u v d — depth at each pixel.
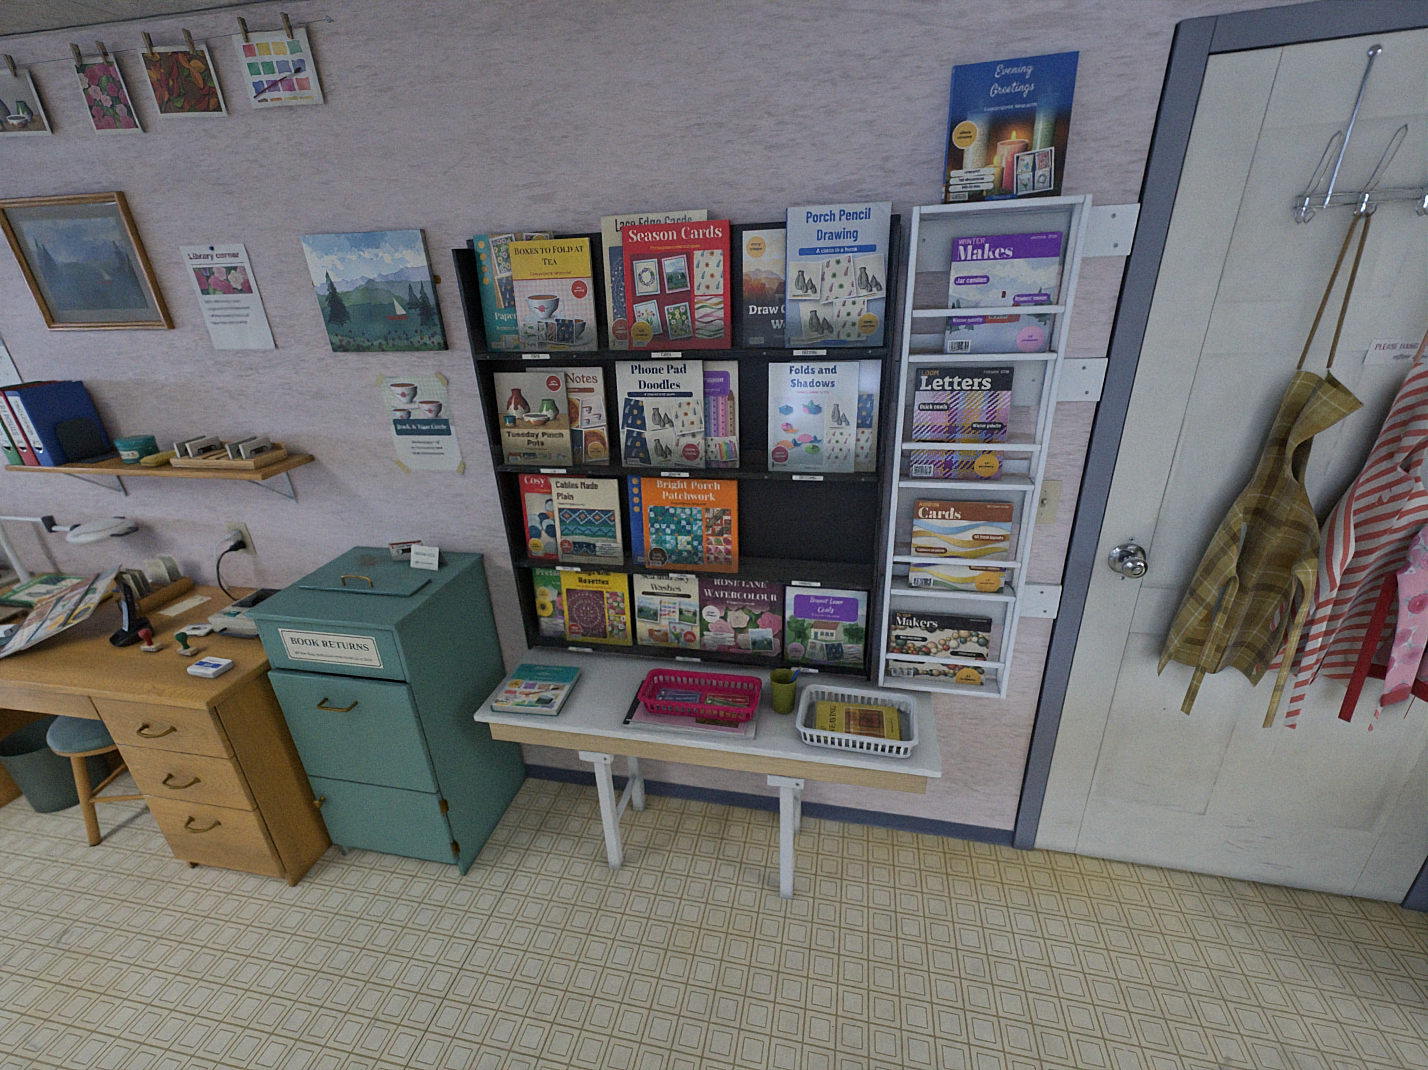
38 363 2.145
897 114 1.363
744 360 1.623
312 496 2.122
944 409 1.540
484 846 2.162
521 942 1.857
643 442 1.726
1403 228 1.263
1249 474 1.487
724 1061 1.566
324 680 1.802
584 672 2.021
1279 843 1.850
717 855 2.085
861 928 1.845
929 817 2.099
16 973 1.866
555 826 2.222
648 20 1.393
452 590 1.919
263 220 1.770
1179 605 1.640
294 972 1.817
